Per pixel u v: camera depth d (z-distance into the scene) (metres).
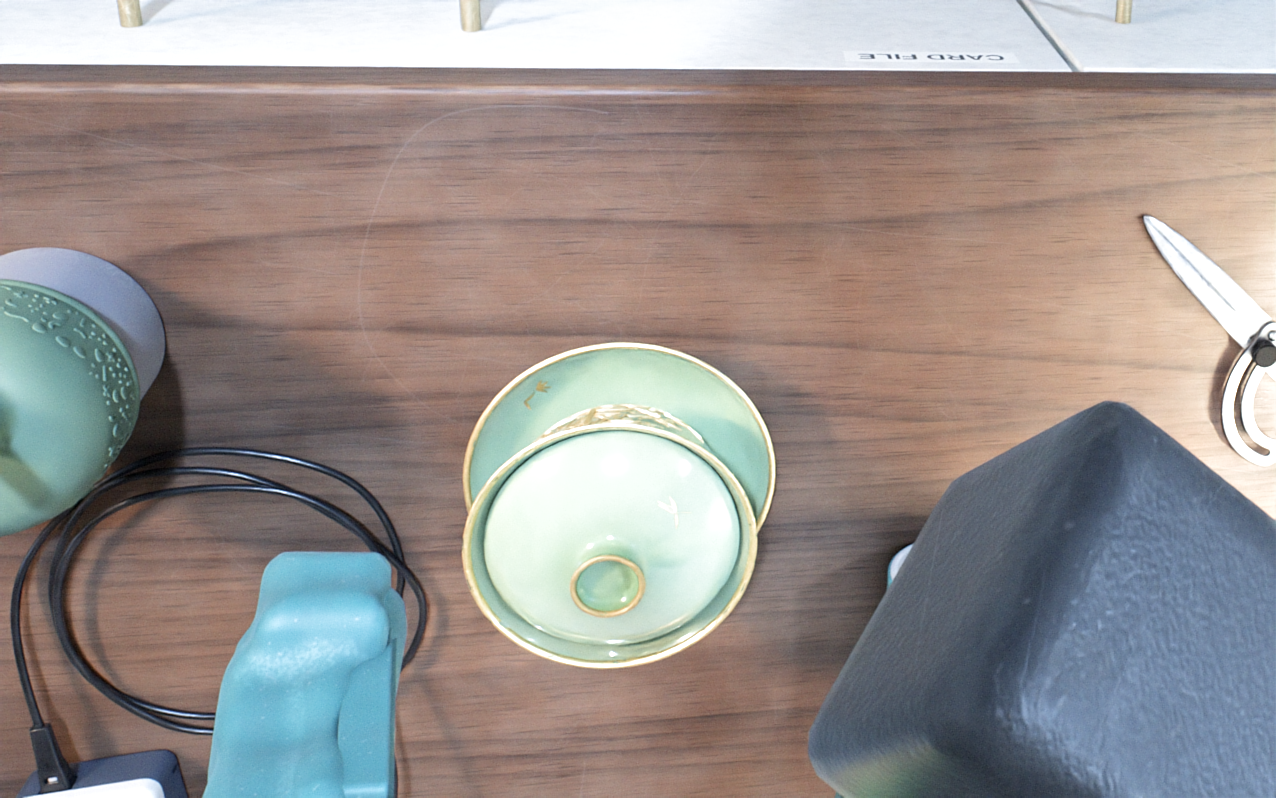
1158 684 0.081
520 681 0.620
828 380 0.603
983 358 0.615
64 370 0.463
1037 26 0.713
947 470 0.630
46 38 0.557
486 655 0.612
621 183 0.557
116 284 0.518
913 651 0.084
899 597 0.094
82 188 0.516
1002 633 0.078
